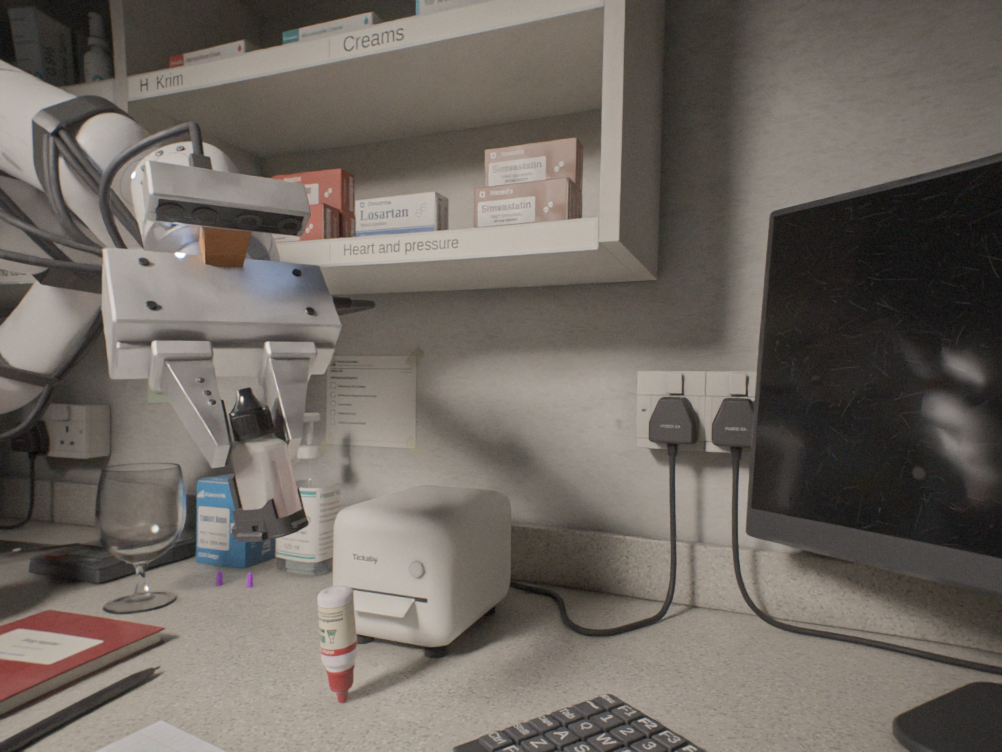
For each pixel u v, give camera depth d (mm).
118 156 410
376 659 585
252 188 398
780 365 619
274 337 418
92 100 483
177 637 632
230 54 732
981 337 487
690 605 737
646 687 539
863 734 477
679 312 753
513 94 741
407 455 891
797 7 706
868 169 682
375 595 587
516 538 813
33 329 684
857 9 685
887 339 541
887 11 676
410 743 452
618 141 555
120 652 580
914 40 668
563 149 623
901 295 535
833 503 566
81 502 1104
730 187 732
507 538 694
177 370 373
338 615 491
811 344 596
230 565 867
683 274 751
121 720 483
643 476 771
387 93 743
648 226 692
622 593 764
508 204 612
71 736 466
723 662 591
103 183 414
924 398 514
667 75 756
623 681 549
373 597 585
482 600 634
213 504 876
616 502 783
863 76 683
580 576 783
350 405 924
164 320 375
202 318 387
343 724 476
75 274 586
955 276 504
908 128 669
